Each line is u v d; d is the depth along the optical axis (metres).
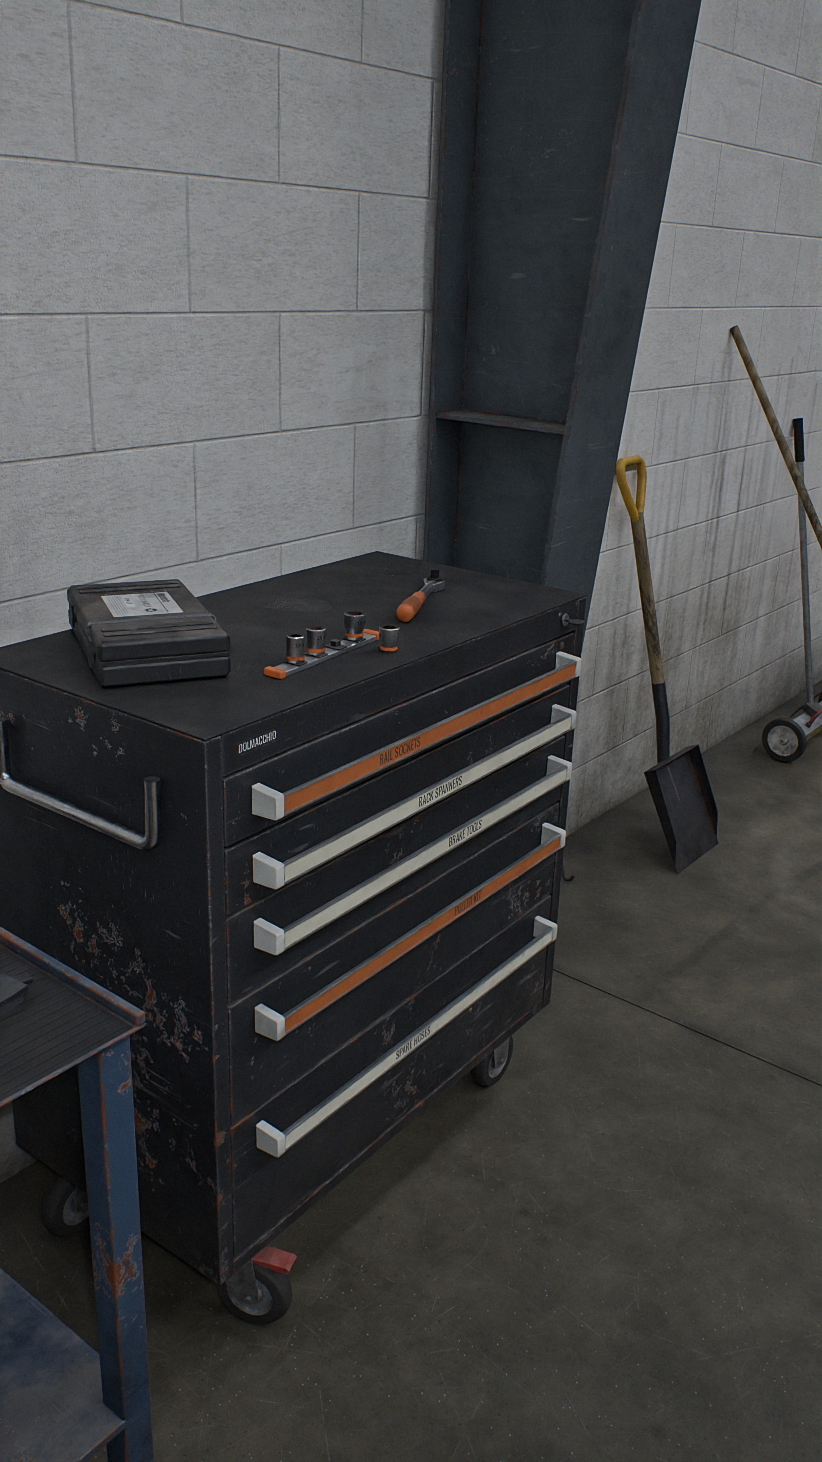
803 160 3.544
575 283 2.260
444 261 2.333
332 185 2.113
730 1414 1.720
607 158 2.158
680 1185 2.147
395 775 1.735
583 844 3.401
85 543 1.895
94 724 1.514
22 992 1.217
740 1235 2.041
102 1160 1.236
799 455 3.973
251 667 1.642
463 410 2.486
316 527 2.301
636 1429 1.692
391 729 1.698
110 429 1.877
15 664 1.618
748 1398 1.745
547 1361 1.792
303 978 1.673
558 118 2.197
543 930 2.214
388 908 1.810
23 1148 1.930
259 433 2.125
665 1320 1.870
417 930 1.810
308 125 2.036
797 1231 2.054
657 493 3.353
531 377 2.371
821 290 3.884
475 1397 1.731
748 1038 2.567
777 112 3.341
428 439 2.448
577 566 2.442
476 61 2.261
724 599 3.899
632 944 2.907
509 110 2.253
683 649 3.749
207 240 1.932
